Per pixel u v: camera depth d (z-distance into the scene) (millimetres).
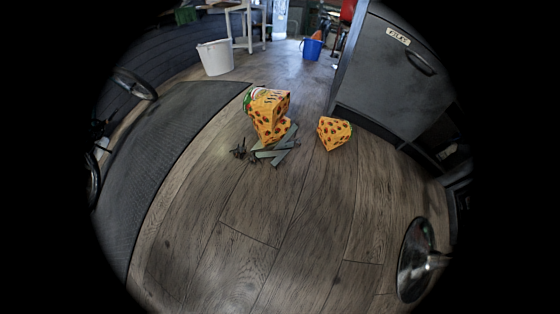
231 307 178
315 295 208
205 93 596
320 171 384
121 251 158
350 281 222
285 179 365
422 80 164
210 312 157
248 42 1021
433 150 398
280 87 638
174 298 152
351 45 270
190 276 205
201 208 305
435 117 211
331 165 398
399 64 182
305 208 327
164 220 269
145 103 633
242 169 373
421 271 155
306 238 288
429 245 195
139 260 177
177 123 465
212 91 605
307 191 351
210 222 290
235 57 1076
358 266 243
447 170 311
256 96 276
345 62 343
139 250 195
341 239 286
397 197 348
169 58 715
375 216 316
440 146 384
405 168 421
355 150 439
